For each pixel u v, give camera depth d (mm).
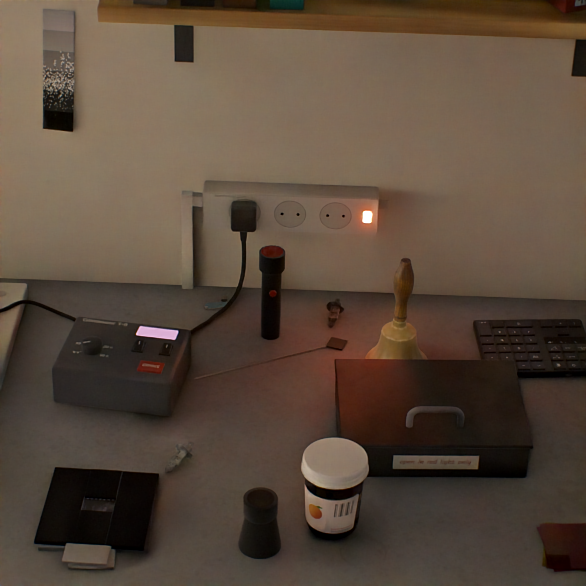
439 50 2150
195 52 2163
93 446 2052
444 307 2324
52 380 2103
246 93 2192
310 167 2249
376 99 2191
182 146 2238
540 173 2244
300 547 1910
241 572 1874
